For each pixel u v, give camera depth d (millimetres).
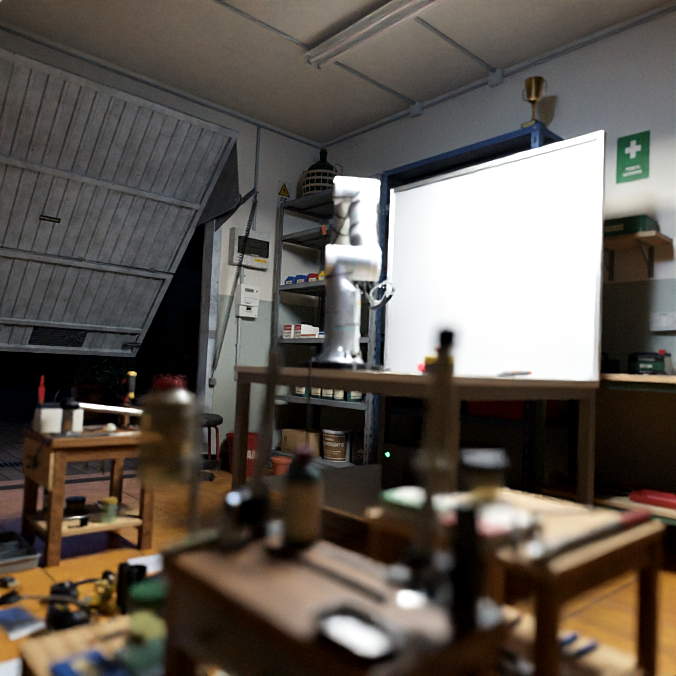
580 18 2828
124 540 2300
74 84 3094
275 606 680
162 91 3665
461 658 611
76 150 3351
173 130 3529
